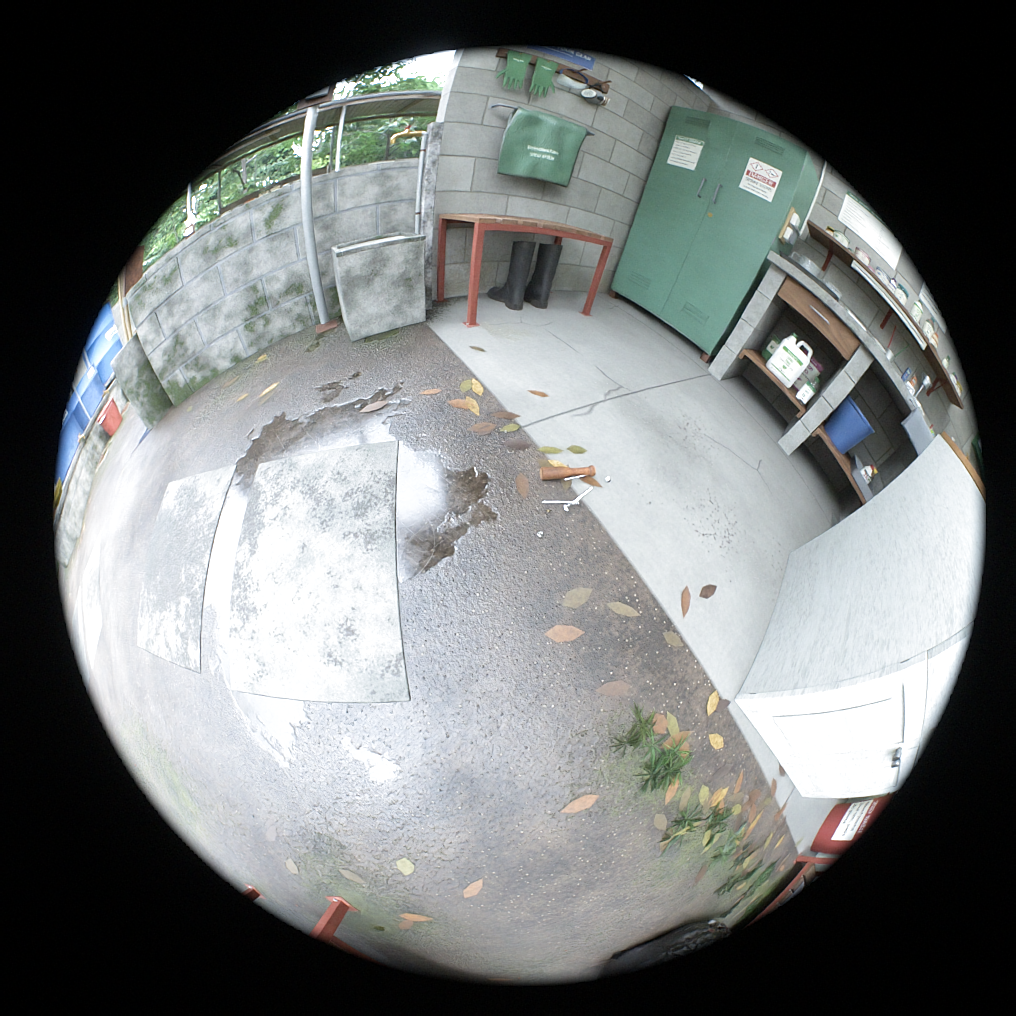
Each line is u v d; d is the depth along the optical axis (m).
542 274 1.071
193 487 0.482
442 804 0.318
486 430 0.728
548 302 1.309
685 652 0.523
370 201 0.587
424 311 0.971
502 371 0.878
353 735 0.353
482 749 0.388
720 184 0.465
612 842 0.291
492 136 0.423
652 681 0.485
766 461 0.963
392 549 0.537
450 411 0.749
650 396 0.967
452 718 0.409
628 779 0.375
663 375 1.091
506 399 0.806
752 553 0.690
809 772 0.249
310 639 0.417
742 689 0.473
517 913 0.160
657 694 0.472
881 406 0.584
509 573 0.558
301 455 0.603
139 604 0.254
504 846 0.281
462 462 0.670
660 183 0.726
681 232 0.908
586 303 1.241
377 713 0.386
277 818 0.182
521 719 0.426
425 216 0.663
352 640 0.437
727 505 0.763
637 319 1.454
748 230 0.589
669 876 0.206
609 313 1.395
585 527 0.636
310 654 0.403
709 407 1.049
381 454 0.642
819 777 0.209
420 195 0.572
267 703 0.328
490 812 0.322
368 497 0.582
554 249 0.936
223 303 0.506
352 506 0.565
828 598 0.399
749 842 0.213
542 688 0.459
